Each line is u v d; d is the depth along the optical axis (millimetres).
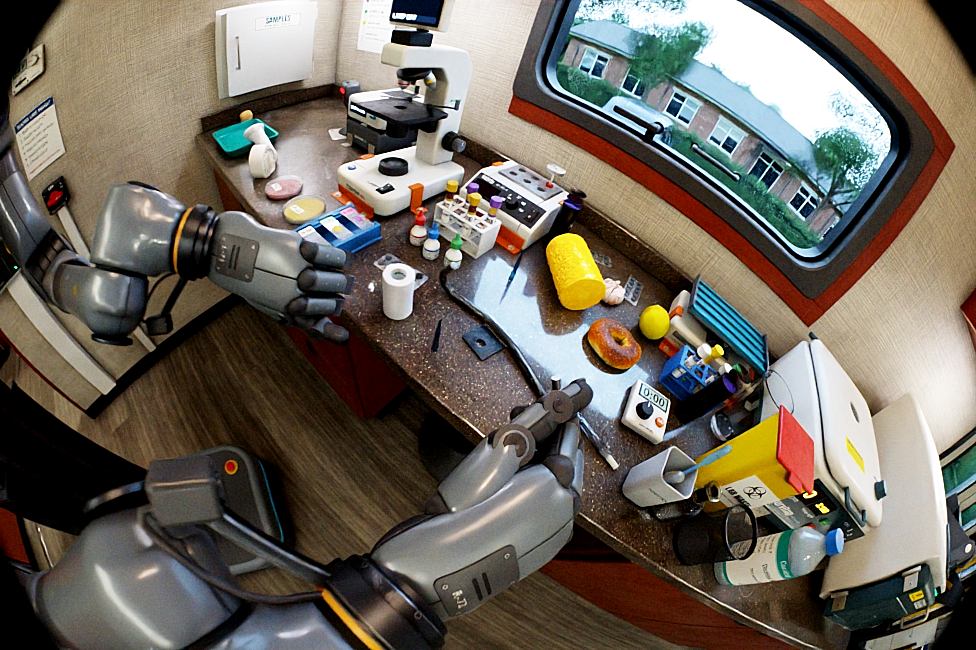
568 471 143
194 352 1090
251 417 1043
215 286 1133
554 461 148
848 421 321
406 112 498
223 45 501
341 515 953
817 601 274
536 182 661
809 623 241
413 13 362
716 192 541
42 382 501
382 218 592
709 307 552
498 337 483
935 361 258
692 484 317
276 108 865
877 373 417
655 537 350
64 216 315
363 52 834
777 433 288
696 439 470
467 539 113
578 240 574
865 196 331
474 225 547
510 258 615
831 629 213
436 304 497
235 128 692
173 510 53
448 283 506
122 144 426
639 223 701
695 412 453
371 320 447
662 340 588
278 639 56
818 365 403
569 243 563
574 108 619
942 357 236
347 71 927
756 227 518
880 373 409
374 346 437
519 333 507
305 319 252
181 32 356
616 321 550
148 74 360
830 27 168
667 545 345
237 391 1079
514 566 121
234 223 195
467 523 118
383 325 447
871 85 181
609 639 845
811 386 394
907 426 279
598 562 532
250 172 590
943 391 238
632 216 702
